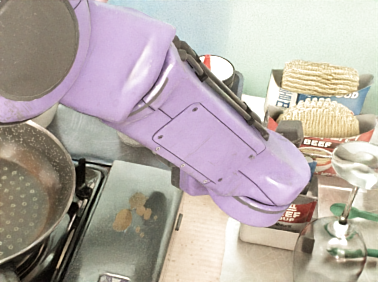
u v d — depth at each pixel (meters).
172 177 0.752
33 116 0.364
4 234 0.737
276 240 0.913
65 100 0.396
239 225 0.946
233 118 0.518
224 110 0.505
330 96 1.032
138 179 0.852
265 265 0.902
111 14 0.397
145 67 0.423
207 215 0.946
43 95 0.355
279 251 0.921
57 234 0.795
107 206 0.816
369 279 0.904
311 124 0.963
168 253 0.813
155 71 0.429
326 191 1.009
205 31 1.427
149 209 0.817
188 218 0.939
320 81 1.029
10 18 0.322
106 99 0.417
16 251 0.723
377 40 2.826
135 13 0.435
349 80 1.022
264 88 2.536
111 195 0.829
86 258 0.760
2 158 0.816
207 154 0.531
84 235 0.784
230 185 0.581
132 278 0.747
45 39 0.340
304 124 0.963
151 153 1.017
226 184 0.577
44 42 0.340
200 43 1.439
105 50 0.403
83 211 0.815
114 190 0.836
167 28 0.432
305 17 2.902
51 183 0.782
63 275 0.762
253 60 2.654
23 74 0.338
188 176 0.714
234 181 0.579
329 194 1.005
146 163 1.002
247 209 0.612
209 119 0.498
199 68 0.485
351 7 2.988
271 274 0.893
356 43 2.798
